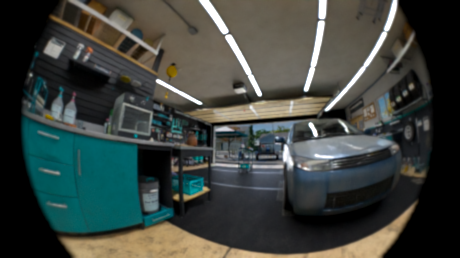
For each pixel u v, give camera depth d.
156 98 4.134
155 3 0.957
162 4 1.004
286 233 0.788
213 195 1.995
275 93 3.703
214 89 3.578
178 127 5.316
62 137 0.294
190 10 1.187
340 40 1.279
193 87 3.436
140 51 1.399
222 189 2.361
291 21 1.267
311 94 3.536
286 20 1.271
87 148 0.480
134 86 1.407
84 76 0.720
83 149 0.448
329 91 3.153
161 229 0.810
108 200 0.525
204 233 0.877
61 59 0.349
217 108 4.509
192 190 1.612
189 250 0.601
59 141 0.265
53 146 0.208
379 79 1.682
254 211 1.369
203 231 0.910
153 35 1.508
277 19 1.287
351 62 1.669
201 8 1.175
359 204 0.508
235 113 5.141
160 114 4.221
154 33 1.472
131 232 0.594
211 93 3.848
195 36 1.672
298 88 3.248
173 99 4.288
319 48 1.638
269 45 1.828
